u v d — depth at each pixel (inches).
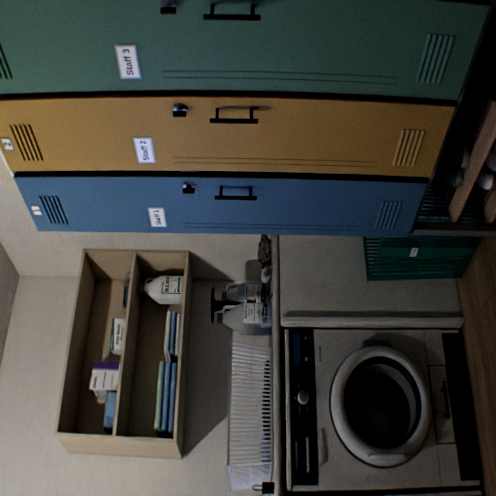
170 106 59.06
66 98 57.95
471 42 51.70
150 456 105.02
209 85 56.82
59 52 53.11
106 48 52.94
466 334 91.65
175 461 105.71
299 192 70.17
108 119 60.42
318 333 93.34
